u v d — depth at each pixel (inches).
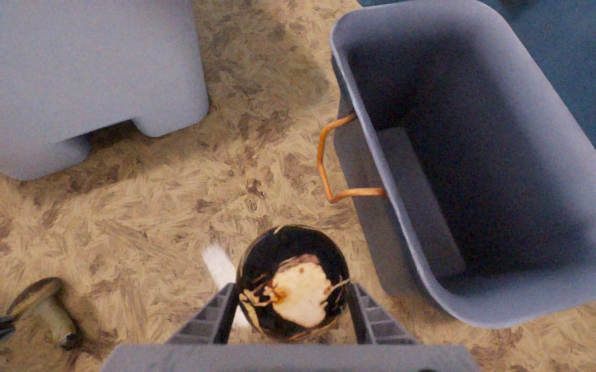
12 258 10.73
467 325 10.75
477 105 9.60
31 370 9.47
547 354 10.53
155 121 12.03
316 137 13.46
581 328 10.93
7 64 7.78
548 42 16.09
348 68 8.08
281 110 13.93
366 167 9.39
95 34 8.11
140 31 8.58
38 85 8.63
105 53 8.69
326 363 3.21
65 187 11.88
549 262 7.93
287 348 3.39
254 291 5.19
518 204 8.74
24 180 11.75
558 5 15.00
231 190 12.23
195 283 10.76
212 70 14.61
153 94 10.79
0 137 9.54
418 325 10.65
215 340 4.82
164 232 11.41
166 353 3.30
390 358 3.28
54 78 8.66
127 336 9.99
